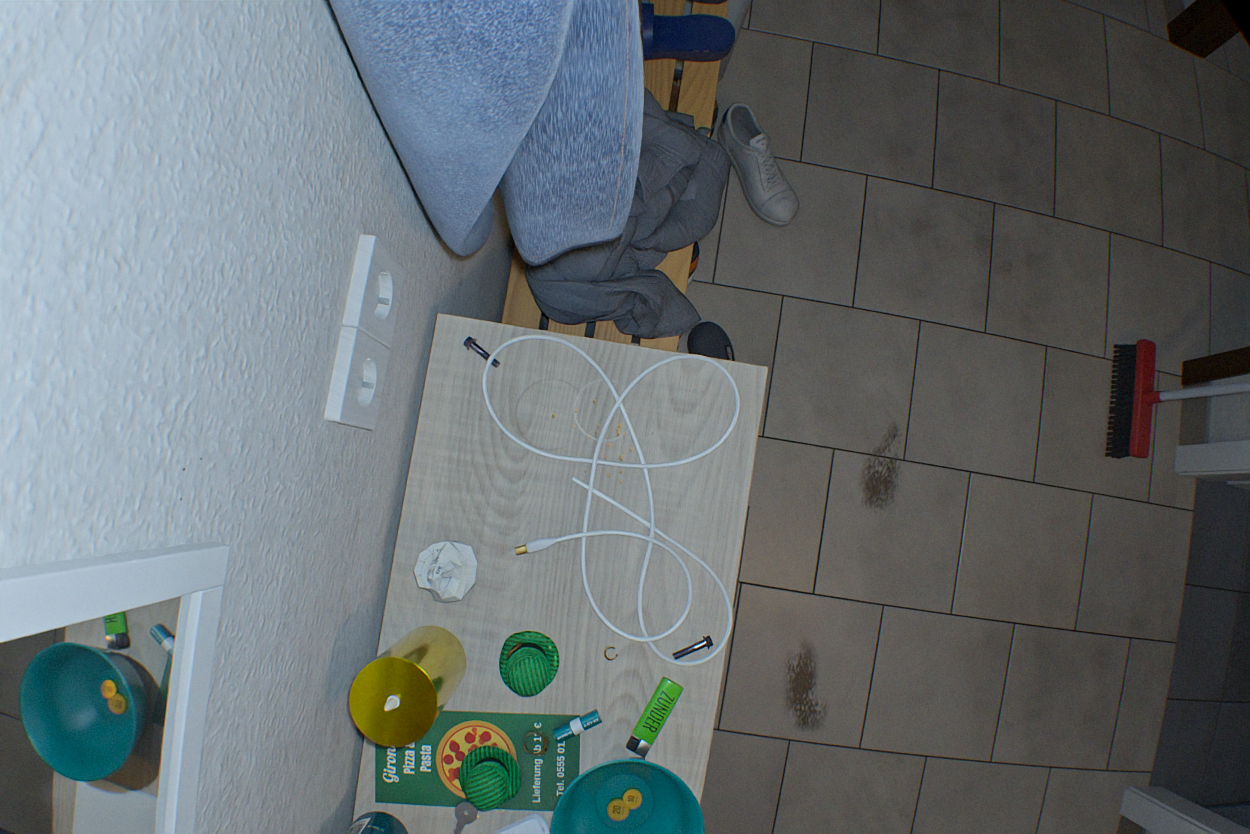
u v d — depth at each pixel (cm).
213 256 30.7
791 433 153.4
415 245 60.9
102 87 21.4
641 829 63.6
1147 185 157.7
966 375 154.3
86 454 24.3
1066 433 153.3
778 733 148.8
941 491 152.4
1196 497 152.3
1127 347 150.2
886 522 152.0
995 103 159.0
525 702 65.3
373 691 53.1
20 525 21.3
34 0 17.1
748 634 150.3
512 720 65.2
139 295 26.0
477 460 66.9
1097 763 147.9
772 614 150.6
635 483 66.8
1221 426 140.5
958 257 156.2
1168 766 147.7
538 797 64.6
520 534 66.4
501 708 65.3
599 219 53.6
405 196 55.9
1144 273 156.1
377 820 61.7
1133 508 152.1
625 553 66.3
